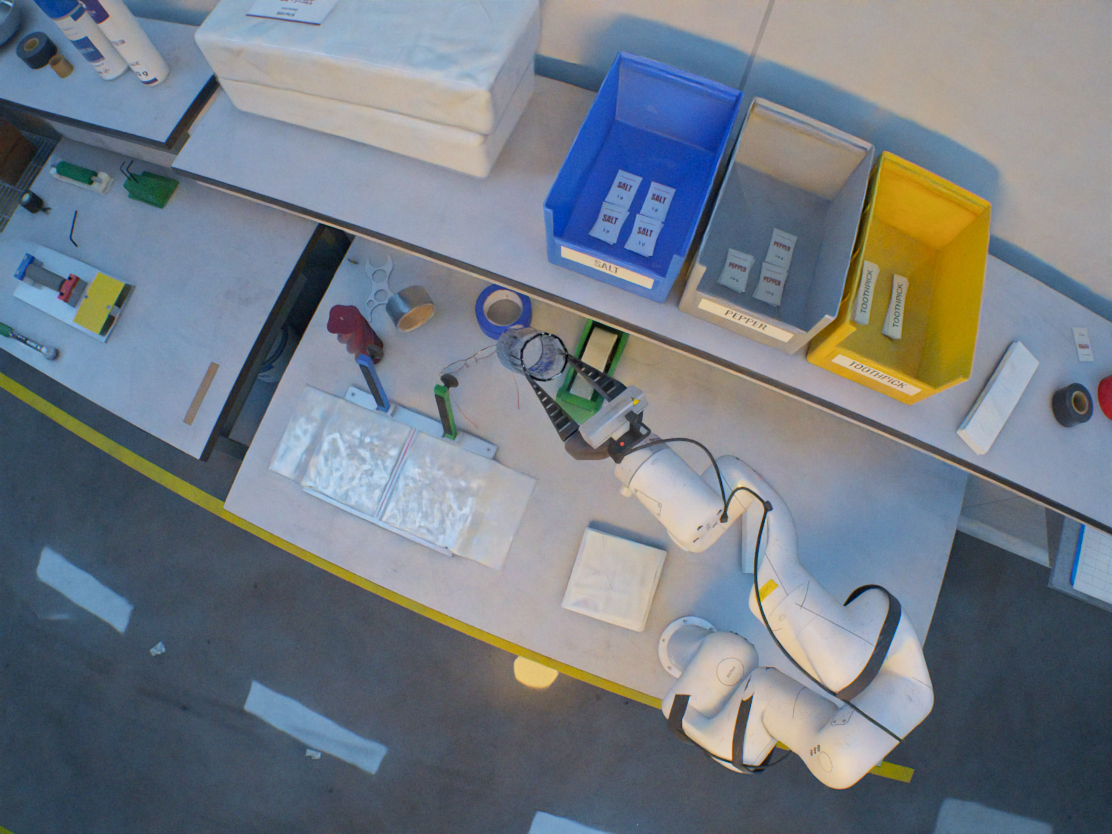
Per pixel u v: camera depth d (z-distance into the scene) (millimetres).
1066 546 1019
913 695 677
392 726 1866
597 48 798
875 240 759
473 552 1267
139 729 1832
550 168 782
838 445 1321
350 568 1257
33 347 1347
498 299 1390
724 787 1821
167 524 2006
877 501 1292
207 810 1773
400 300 1293
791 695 805
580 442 851
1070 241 718
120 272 1417
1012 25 499
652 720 1876
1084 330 737
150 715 1846
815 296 702
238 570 1975
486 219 765
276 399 1340
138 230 1445
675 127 769
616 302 739
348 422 1316
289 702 1876
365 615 1949
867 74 654
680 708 909
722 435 1326
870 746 641
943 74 599
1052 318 743
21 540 1977
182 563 1976
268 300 1395
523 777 1832
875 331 730
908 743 1840
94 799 1761
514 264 750
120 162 1499
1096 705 1843
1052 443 701
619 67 704
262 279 1407
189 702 1864
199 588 1958
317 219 822
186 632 1921
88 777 1779
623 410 795
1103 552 1011
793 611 704
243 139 798
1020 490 700
